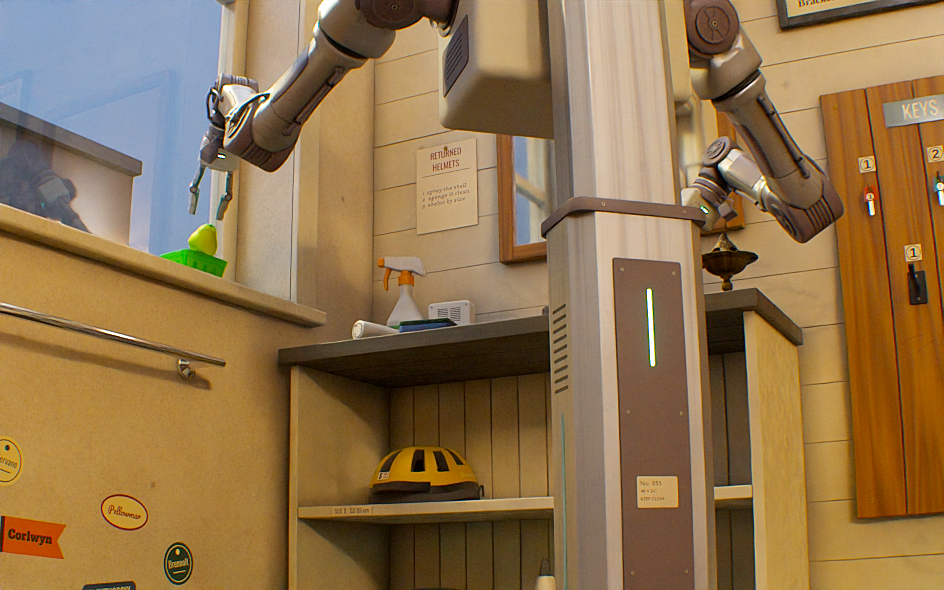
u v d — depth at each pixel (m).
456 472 2.024
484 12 1.322
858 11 1.992
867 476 1.844
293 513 2.044
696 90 1.568
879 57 1.977
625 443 1.117
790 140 1.578
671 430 1.133
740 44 1.517
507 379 2.232
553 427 1.192
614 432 1.119
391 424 2.350
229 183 1.968
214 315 1.992
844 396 1.910
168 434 1.852
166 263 1.844
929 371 1.820
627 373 1.134
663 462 1.124
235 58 2.350
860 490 1.846
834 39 2.028
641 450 1.120
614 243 1.163
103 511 1.699
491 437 2.229
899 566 1.804
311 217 2.265
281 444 2.121
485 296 2.321
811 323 1.964
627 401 1.127
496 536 2.180
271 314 2.134
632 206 1.176
